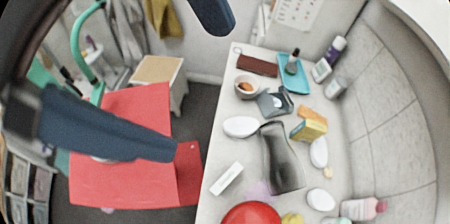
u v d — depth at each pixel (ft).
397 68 0.711
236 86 1.323
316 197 0.984
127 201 0.954
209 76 4.759
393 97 0.782
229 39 3.486
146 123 1.333
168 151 0.185
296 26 1.588
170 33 3.236
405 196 0.434
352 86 1.399
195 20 3.084
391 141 0.760
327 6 1.220
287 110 1.445
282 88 1.491
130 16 2.483
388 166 0.730
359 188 0.998
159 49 3.948
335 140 1.378
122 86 4.461
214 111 4.594
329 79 1.871
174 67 3.337
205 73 4.687
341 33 1.459
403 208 0.399
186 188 3.376
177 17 3.019
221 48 3.765
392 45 0.741
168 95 1.517
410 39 0.485
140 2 2.575
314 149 1.212
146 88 1.531
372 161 0.941
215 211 0.967
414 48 0.465
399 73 0.693
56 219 1.713
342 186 1.124
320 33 1.574
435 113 0.304
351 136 1.324
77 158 1.010
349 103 1.435
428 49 0.297
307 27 1.556
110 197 0.930
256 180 1.118
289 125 1.402
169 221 2.918
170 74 3.218
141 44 3.612
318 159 1.157
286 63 1.715
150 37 3.560
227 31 0.254
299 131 1.163
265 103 1.383
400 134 0.668
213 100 4.787
